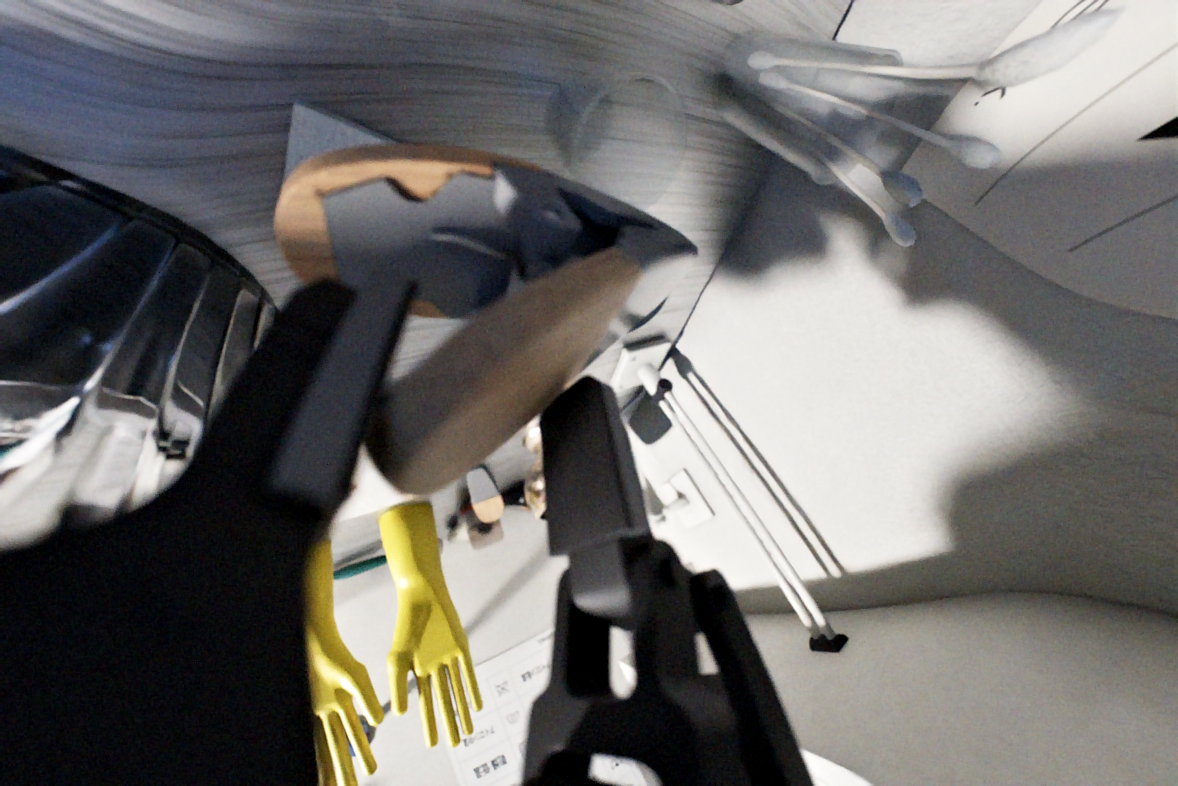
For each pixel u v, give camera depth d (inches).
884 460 8.60
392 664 12.65
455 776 16.17
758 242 10.62
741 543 15.49
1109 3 3.84
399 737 16.88
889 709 5.31
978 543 6.42
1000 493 5.88
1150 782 3.49
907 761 4.27
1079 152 4.05
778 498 12.75
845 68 4.34
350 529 15.85
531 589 24.50
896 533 8.56
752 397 12.76
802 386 10.63
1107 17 2.54
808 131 7.93
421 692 12.50
